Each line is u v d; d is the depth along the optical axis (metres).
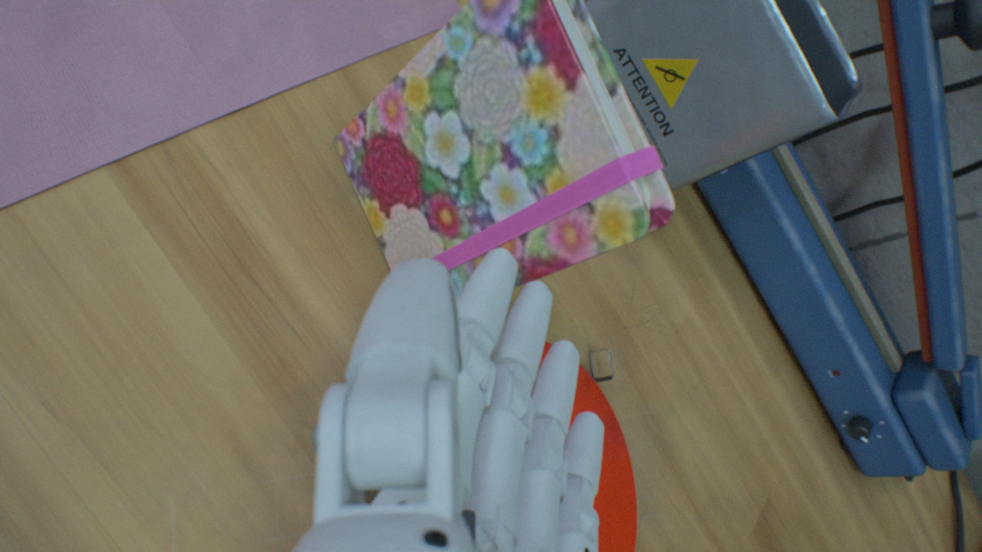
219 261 0.293
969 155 0.613
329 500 0.065
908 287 0.711
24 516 0.225
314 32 0.357
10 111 0.256
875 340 0.545
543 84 0.235
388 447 0.067
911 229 0.485
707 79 0.373
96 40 0.284
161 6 0.306
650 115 0.407
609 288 0.450
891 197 0.639
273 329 0.300
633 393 0.436
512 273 0.178
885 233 0.698
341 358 0.316
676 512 0.430
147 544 0.246
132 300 0.266
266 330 0.297
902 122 0.453
